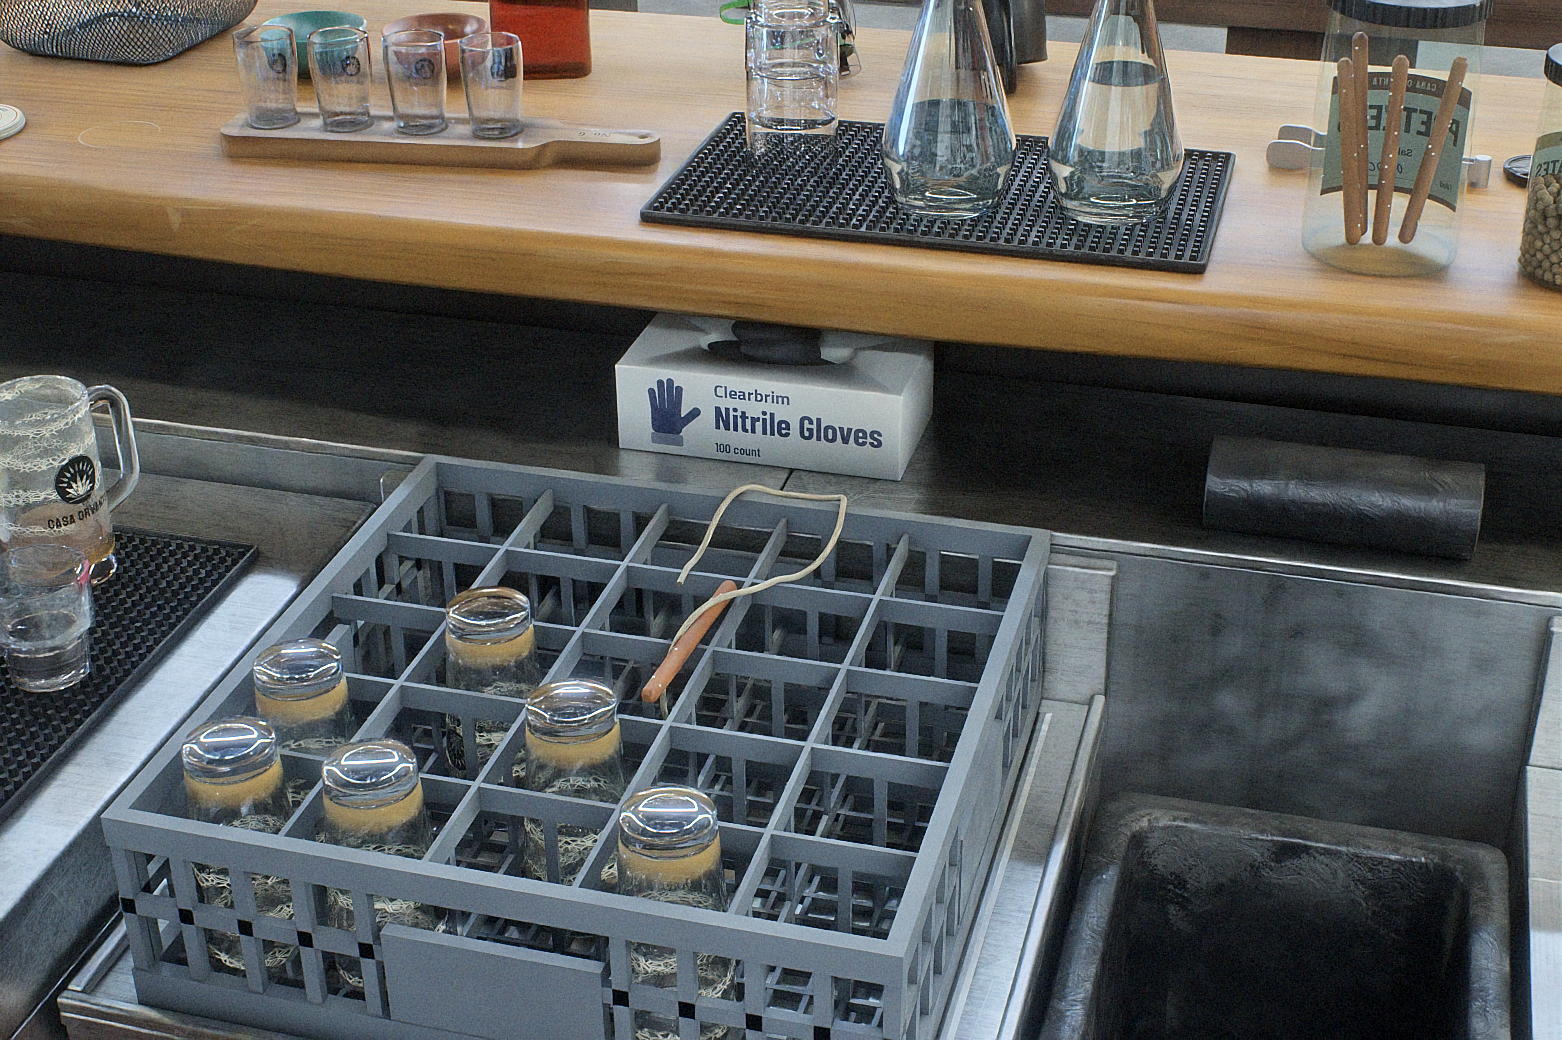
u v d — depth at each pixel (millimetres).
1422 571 1603
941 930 1355
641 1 6226
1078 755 1616
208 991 1371
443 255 1763
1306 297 1611
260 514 1789
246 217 1802
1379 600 1615
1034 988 1429
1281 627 1647
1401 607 1613
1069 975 1419
